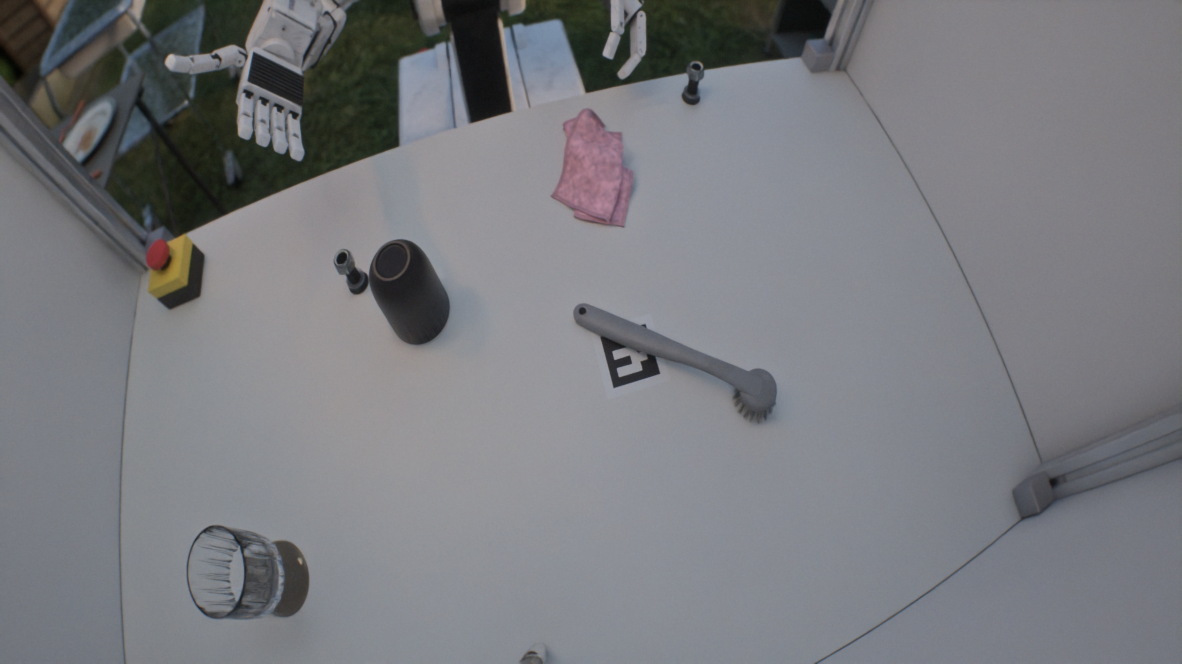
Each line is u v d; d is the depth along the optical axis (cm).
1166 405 29.8
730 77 73.3
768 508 49.2
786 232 62.1
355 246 62.8
